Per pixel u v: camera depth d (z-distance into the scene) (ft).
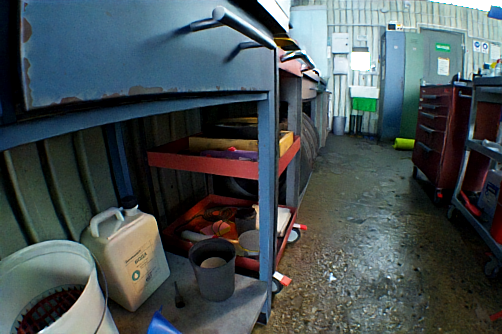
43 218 1.545
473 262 2.519
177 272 2.238
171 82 0.555
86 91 0.337
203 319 1.687
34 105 0.251
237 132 2.752
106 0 0.326
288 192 3.789
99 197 2.163
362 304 2.310
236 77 0.914
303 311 2.324
